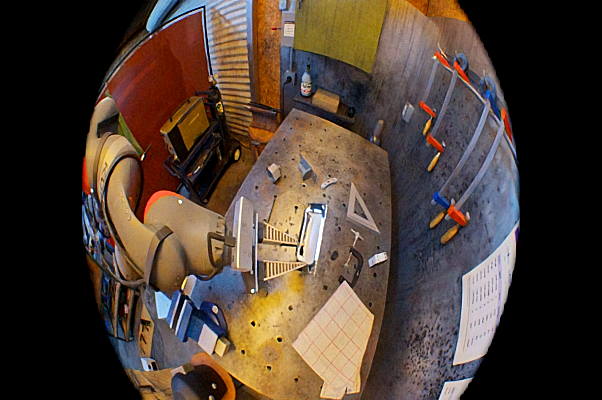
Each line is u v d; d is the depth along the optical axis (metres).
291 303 0.443
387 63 0.780
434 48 0.323
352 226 0.594
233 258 0.185
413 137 0.676
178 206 0.176
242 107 1.643
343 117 1.079
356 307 0.434
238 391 0.660
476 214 0.162
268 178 0.663
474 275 0.121
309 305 0.445
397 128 0.956
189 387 0.185
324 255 0.530
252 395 0.717
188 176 1.093
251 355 0.342
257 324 0.397
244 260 0.184
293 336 0.392
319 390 0.299
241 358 0.330
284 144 0.776
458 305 0.151
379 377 0.330
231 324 0.380
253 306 0.423
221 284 0.437
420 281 0.382
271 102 1.515
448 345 0.119
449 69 0.203
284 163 0.713
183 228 0.171
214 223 0.218
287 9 0.743
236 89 1.472
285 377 0.319
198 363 0.400
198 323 0.270
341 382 0.302
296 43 0.774
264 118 1.331
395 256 0.635
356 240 0.555
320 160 0.746
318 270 0.503
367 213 0.619
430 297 0.294
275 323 0.407
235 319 0.391
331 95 1.138
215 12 0.732
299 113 0.938
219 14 0.756
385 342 0.428
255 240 0.279
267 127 1.350
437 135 0.422
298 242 0.337
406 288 0.456
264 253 0.512
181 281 0.152
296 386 0.304
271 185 0.647
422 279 0.374
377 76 0.902
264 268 0.292
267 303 0.434
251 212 0.221
